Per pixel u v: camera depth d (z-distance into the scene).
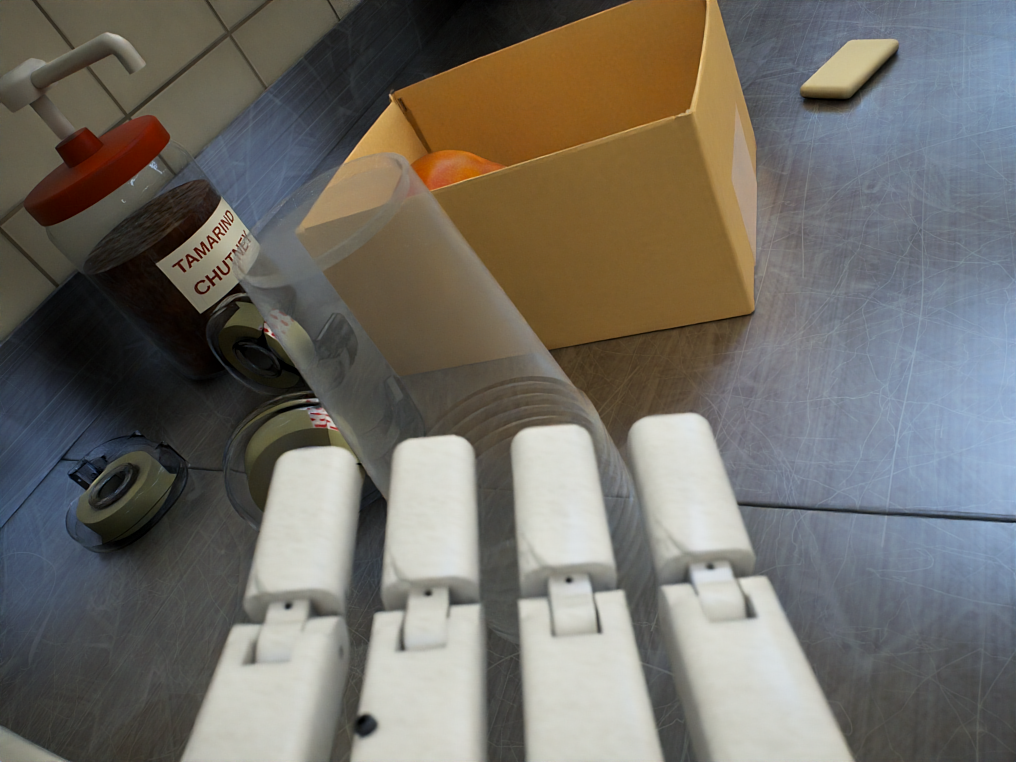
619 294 0.380
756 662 0.091
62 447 0.590
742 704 0.086
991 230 0.342
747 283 0.363
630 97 0.465
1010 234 0.336
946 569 0.248
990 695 0.217
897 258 0.355
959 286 0.328
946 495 0.265
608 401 0.372
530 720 0.088
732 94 0.406
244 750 0.086
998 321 0.306
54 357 0.587
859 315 0.341
